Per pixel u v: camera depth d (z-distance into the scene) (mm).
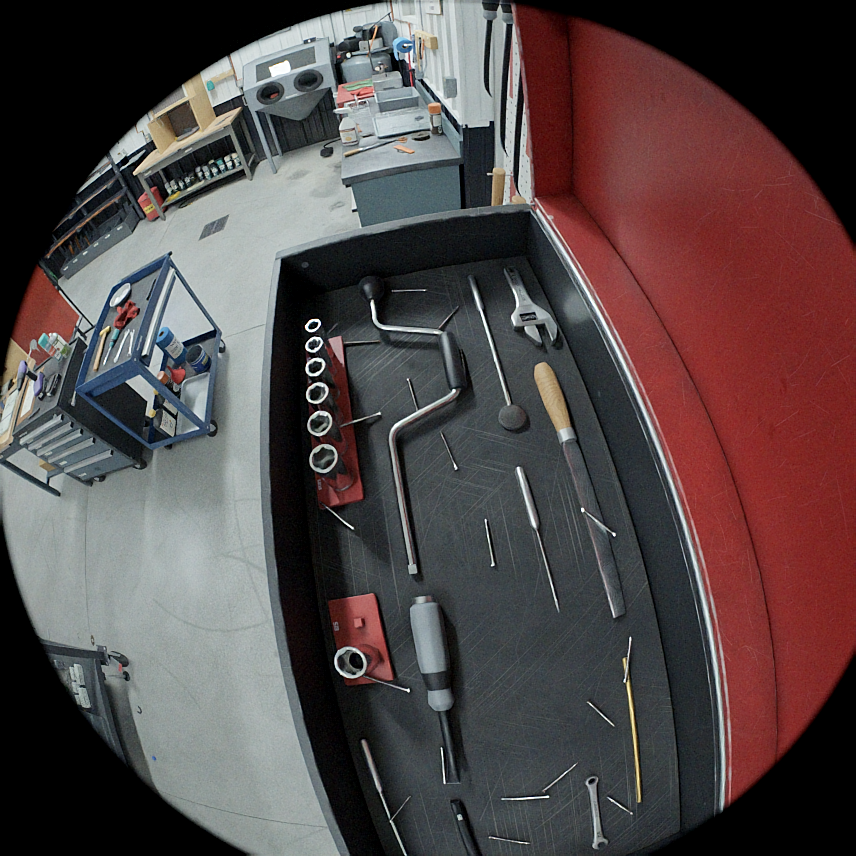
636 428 378
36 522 1920
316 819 1245
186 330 2452
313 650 356
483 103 1294
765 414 248
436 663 351
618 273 419
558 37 248
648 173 287
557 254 464
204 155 3160
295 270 524
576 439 450
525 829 285
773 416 237
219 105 2602
